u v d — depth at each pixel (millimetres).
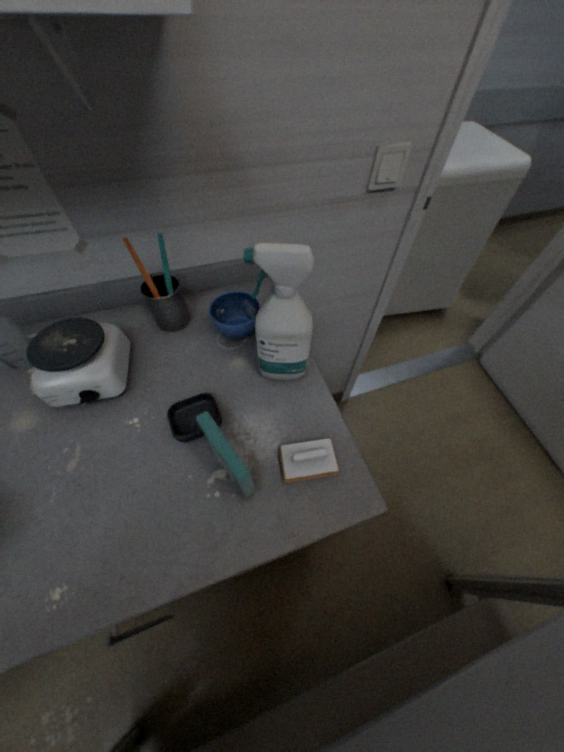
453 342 1839
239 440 486
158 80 416
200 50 407
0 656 329
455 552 1173
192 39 397
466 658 822
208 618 1031
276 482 449
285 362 508
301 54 444
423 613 1059
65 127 422
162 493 434
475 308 2033
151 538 400
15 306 581
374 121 551
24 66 368
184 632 1007
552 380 1343
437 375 1685
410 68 504
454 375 1689
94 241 553
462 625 864
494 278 2242
